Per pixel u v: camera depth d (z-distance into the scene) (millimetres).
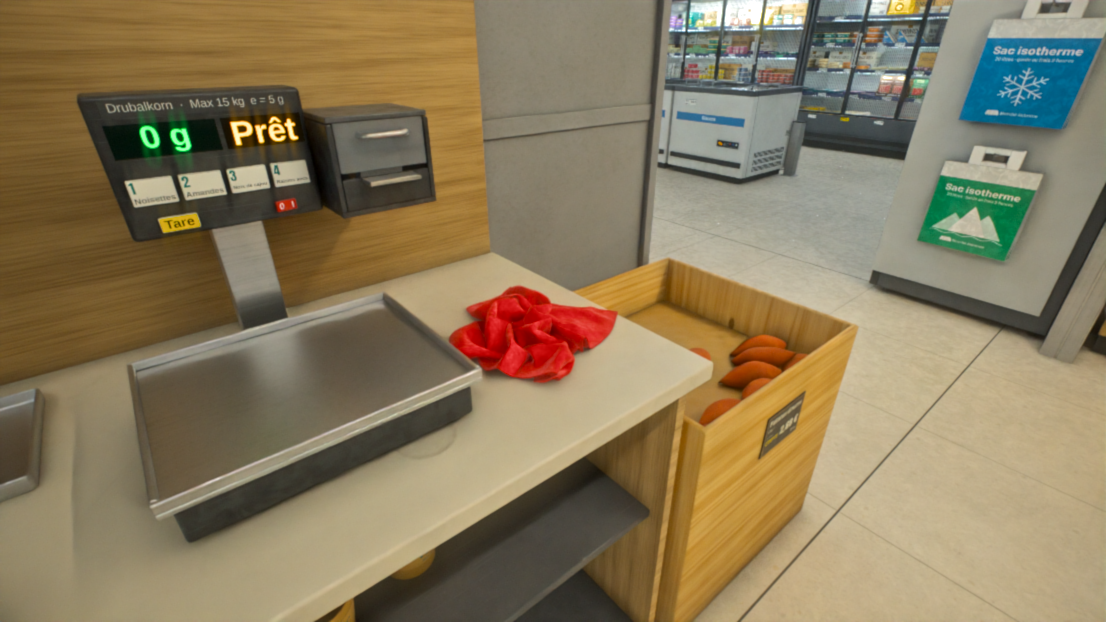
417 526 494
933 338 2387
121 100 555
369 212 713
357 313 749
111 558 463
